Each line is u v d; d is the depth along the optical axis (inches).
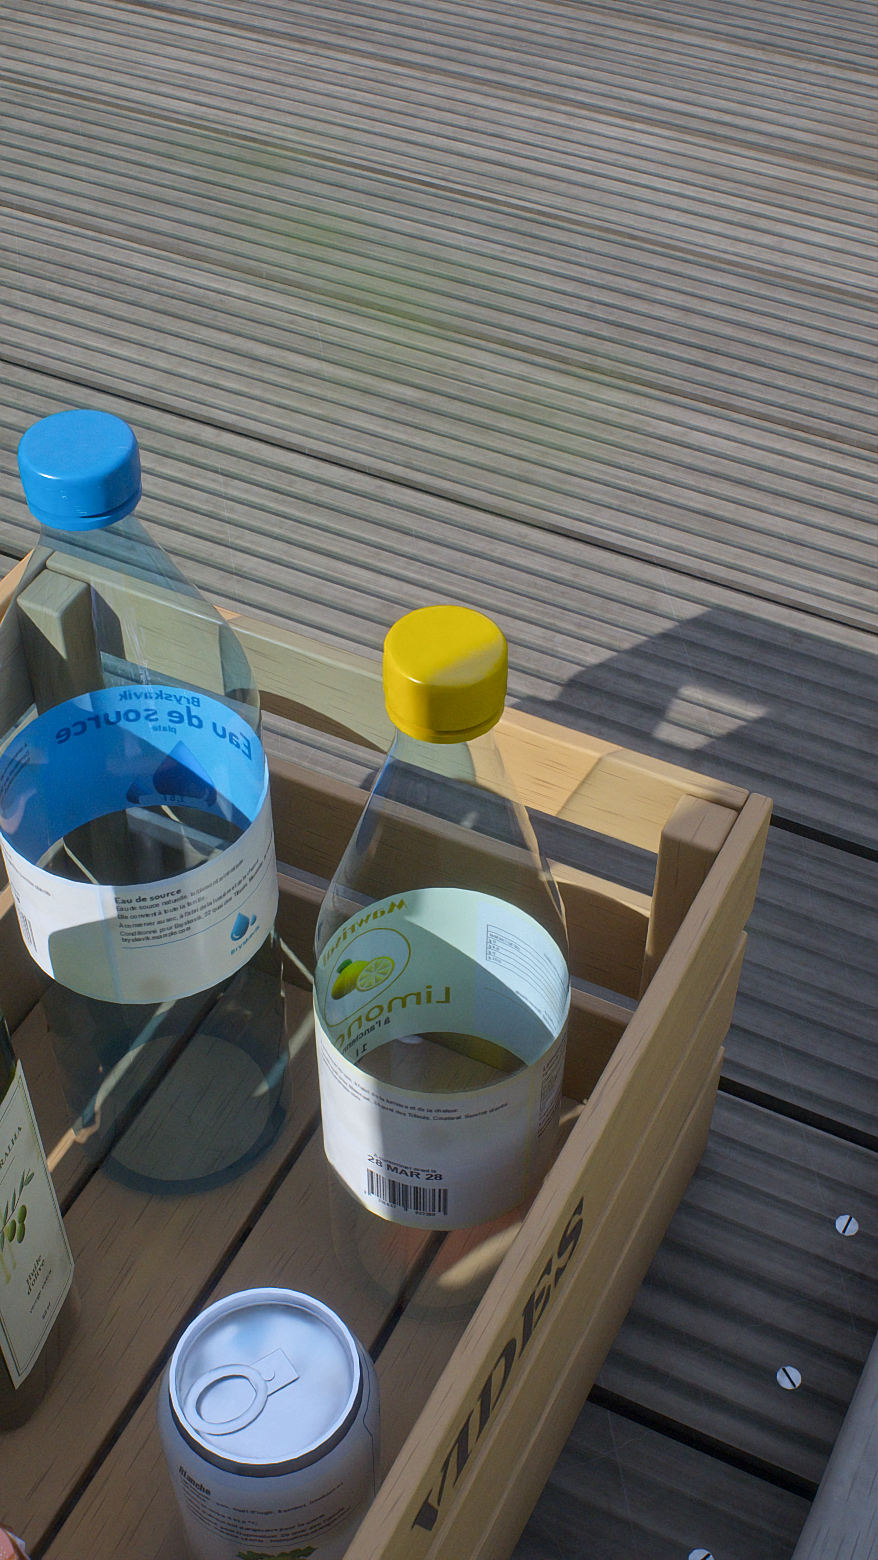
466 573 38.87
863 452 41.74
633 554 39.53
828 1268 28.11
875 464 41.45
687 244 47.60
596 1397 27.05
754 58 54.65
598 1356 26.30
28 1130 23.48
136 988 24.67
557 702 36.30
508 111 52.33
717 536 39.72
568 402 42.95
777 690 36.56
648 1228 26.55
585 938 27.00
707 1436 26.37
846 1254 28.27
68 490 20.26
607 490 40.76
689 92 53.17
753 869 24.20
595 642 37.46
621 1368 27.01
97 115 52.12
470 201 48.98
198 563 39.06
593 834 34.00
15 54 54.67
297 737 35.63
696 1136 27.98
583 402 42.95
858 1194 28.97
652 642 37.47
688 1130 26.92
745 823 23.58
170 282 46.30
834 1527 22.27
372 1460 22.39
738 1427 26.40
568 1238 20.69
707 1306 27.68
